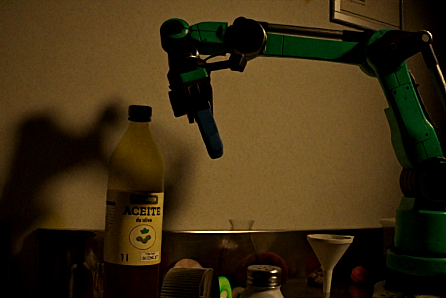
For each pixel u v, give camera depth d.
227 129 0.906
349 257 1.005
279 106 0.962
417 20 1.172
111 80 0.806
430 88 1.183
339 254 0.817
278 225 0.952
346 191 1.037
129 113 0.668
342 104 1.040
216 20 0.903
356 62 0.686
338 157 1.029
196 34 0.653
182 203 0.859
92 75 0.791
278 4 0.971
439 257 0.614
